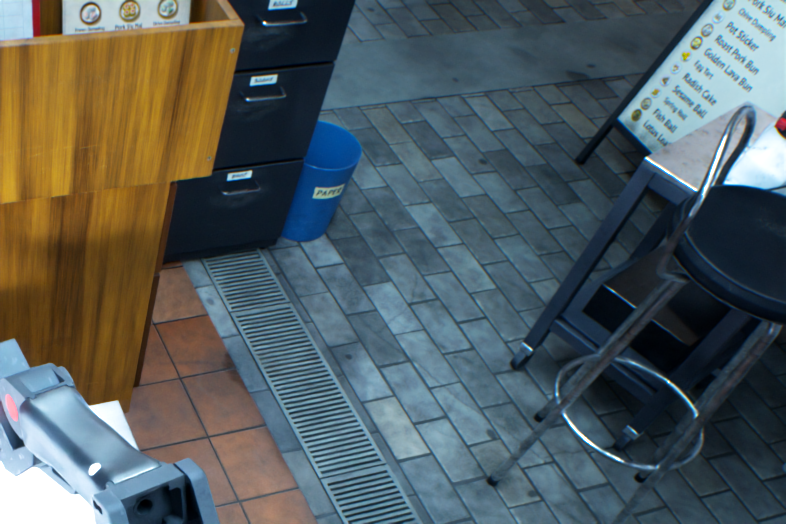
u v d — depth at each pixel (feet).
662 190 6.827
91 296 6.603
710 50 9.246
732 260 5.623
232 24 4.711
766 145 6.543
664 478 8.039
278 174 8.377
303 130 8.049
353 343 8.638
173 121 5.067
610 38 12.333
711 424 8.471
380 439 7.994
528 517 7.655
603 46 12.195
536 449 8.087
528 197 10.170
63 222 5.967
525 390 8.487
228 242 8.889
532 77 11.589
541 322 8.156
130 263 6.457
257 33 7.120
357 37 11.772
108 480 2.340
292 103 7.773
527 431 8.200
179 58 4.759
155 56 4.706
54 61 4.553
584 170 10.569
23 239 5.977
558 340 8.903
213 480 7.570
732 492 8.029
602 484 7.945
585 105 11.340
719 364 7.936
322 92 7.778
